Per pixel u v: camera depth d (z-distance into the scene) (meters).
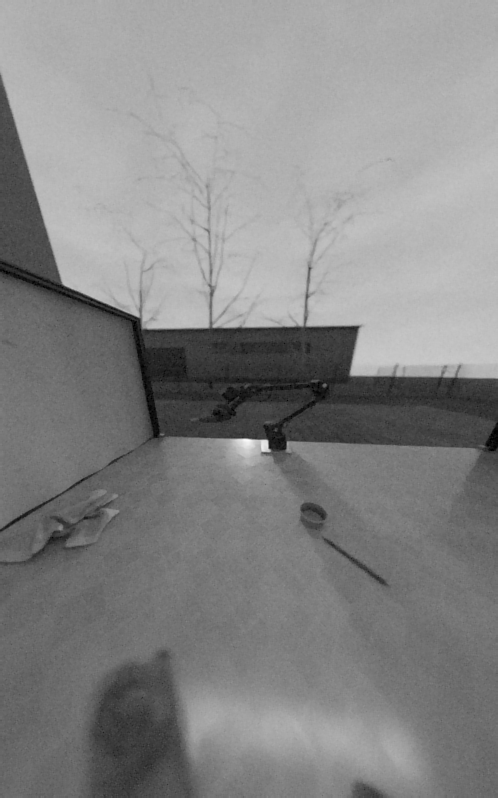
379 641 0.270
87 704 0.218
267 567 0.371
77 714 0.212
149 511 0.517
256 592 0.329
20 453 0.490
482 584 0.344
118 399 0.809
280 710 0.215
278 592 0.330
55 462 0.574
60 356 0.572
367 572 0.363
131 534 0.444
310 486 0.633
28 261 1.830
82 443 0.657
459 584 0.344
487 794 0.173
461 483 0.655
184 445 0.972
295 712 0.214
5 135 1.637
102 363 0.725
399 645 0.267
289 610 0.305
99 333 0.706
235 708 0.216
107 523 0.461
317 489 0.617
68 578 0.350
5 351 0.453
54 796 0.171
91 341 0.677
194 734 0.201
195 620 0.292
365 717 0.211
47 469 0.551
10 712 0.213
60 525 0.442
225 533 0.448
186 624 0.287
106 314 0.732
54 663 0.248
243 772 0.182
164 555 0.394
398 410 4.974
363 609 0.307
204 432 3.119
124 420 0.849
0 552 0.397
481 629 0.284
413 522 0.484
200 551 0.403
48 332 0.539
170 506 0.536
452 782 0.178
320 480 0.668
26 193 1.794
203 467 0.753
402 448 0.950
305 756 0.189
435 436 2.992
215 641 0.270
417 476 0.697
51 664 0.248
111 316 0.759
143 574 0.357
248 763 0.186
